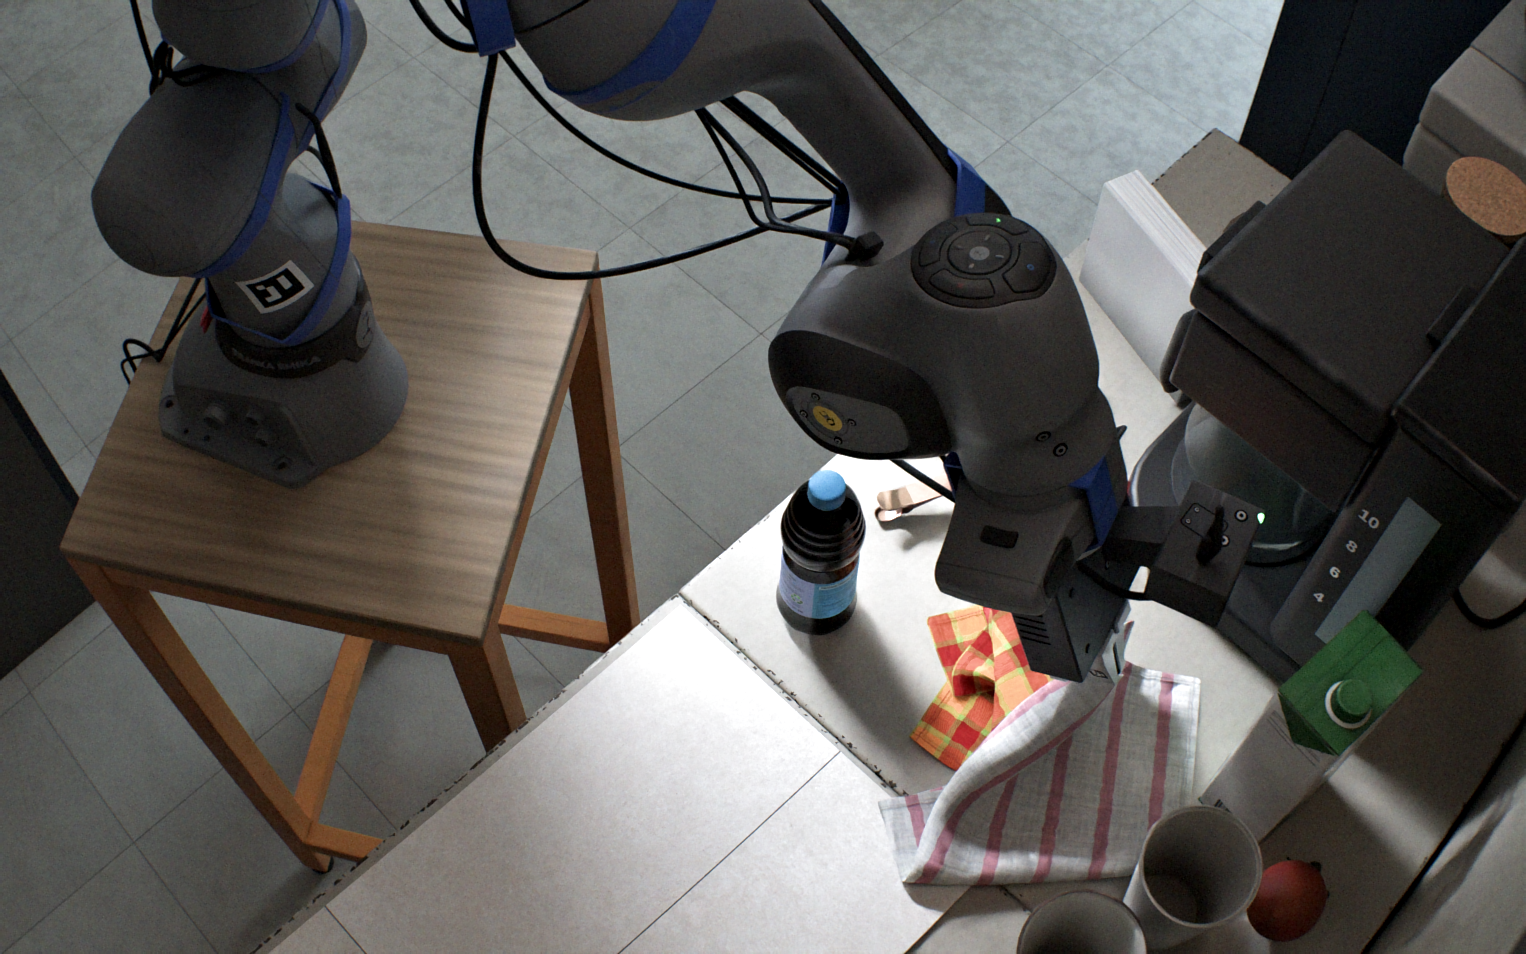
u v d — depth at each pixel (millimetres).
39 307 2420
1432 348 867
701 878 1014
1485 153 1340
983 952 988
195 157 903
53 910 1858
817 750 1066
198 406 1213
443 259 1341
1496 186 985
